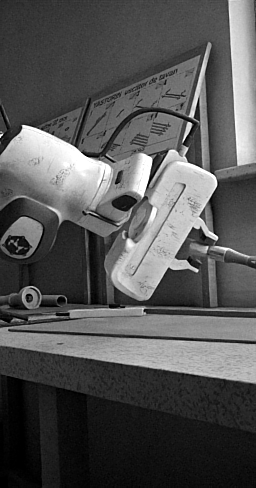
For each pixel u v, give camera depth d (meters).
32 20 1.979
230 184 1.299
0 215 0.754
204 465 1.364
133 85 1.506
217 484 1.333
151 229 0.804
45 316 1.253
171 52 1.446
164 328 0.848
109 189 0.746
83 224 0.772
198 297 1.377
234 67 1.300
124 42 1.591
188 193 0.796
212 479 1.345
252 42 1.344
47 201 0.744
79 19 1.760
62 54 1.834
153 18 1.498
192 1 1.389
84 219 0.761
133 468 1.567
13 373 0.742
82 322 1.020
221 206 1.320
